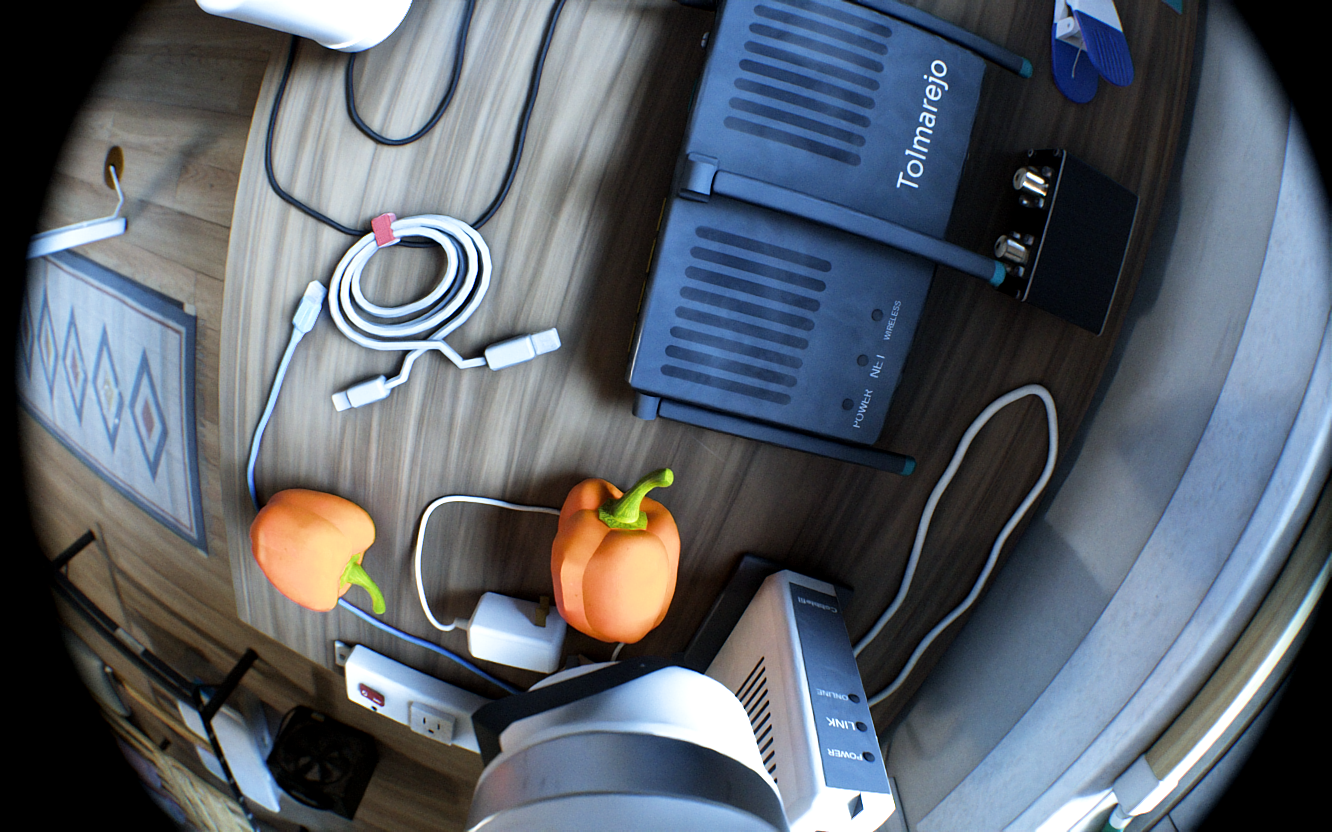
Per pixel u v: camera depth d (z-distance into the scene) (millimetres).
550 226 312
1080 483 350
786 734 241
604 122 293
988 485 356
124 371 1148
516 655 353
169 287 1075
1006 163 292
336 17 209
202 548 1324
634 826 82
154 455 1229
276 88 280
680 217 276
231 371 343
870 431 309
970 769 335
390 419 350
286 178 300
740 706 160
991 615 397
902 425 344
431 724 397
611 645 402
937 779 364
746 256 282
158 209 1010
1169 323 294
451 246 305
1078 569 322
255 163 296
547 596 389
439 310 321
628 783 94
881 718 428
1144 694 194
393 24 252
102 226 914
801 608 323
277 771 1249
